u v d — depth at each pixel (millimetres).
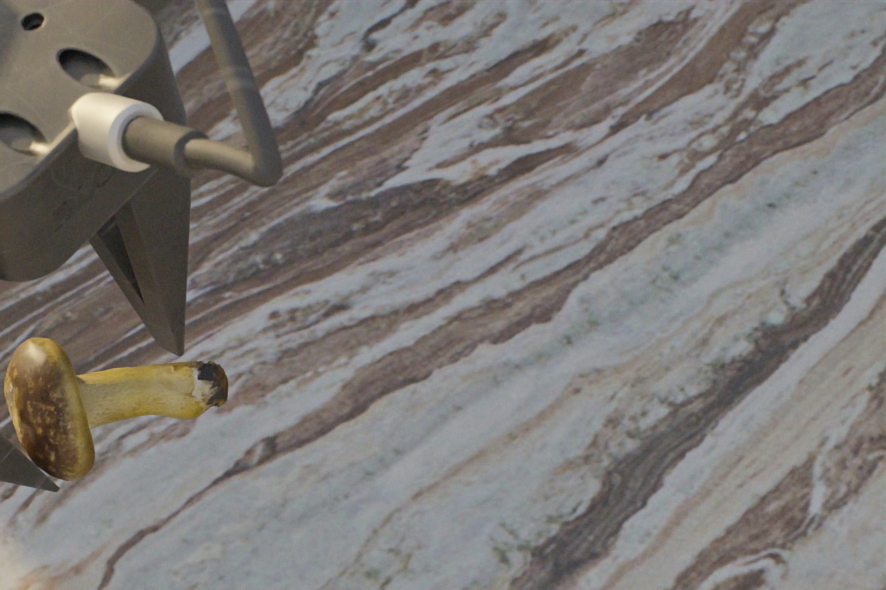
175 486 627
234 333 666
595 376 647
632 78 735
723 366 647
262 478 628
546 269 677
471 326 663
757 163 704
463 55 748
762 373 644
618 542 605
